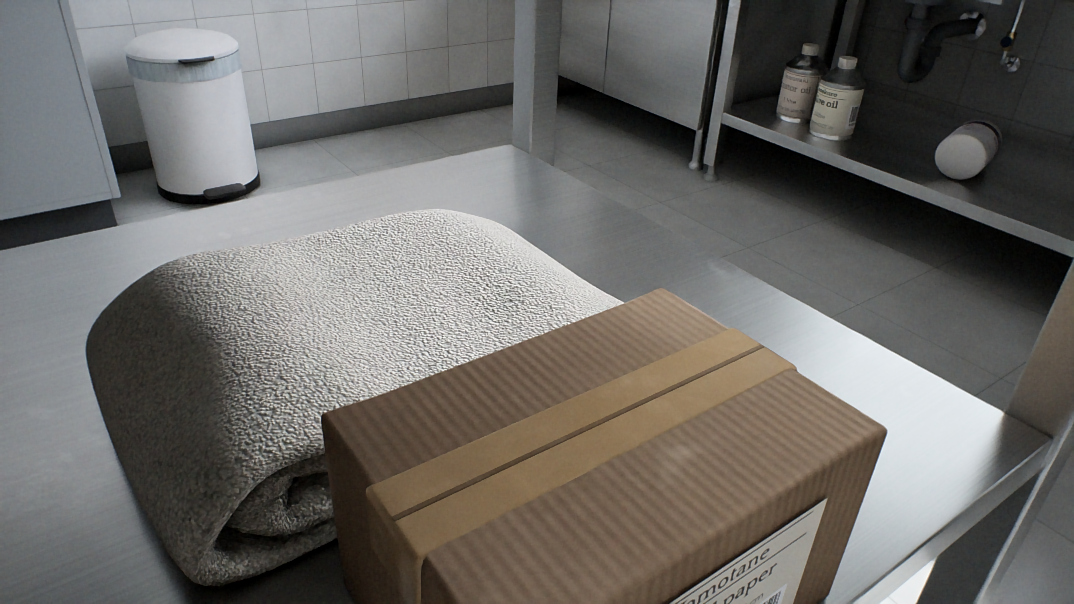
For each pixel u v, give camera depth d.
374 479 0.283
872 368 0.542
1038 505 0.530
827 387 0.521
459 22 2.423
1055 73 1.870
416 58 2.391
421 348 0.447
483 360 0.349
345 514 0.320
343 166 2.134
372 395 0.396
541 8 0.808
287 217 0.716
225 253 0.505
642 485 0.285
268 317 0.442
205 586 0.368
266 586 0.369
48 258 0.634
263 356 0.408
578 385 0.335
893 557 0.398
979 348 1.465
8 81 1.457
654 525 0.268
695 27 1.990
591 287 0.541
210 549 0.349
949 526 0.421
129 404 0.417
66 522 0.398
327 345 0.429
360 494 0.292
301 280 0.496
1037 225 1.482
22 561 0.376
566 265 0.656
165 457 0.374
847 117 1.837
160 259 0.639
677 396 0.330
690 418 0.319
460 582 0.245
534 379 0.338
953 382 1.368
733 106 2.079
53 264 0.626
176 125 1.782
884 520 0.420
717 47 1.985
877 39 2.214
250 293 0.463
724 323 0.586
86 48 1.865
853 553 0.399
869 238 1.861
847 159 1.765
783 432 0.313
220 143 1.840
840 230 1.894
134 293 0.480
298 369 0.400
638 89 2.229
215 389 0.396
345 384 0.399
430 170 0.828
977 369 1.405
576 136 2.417
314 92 2.248
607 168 2.193
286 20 2.111
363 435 0.303
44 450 0.443
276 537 0.379
